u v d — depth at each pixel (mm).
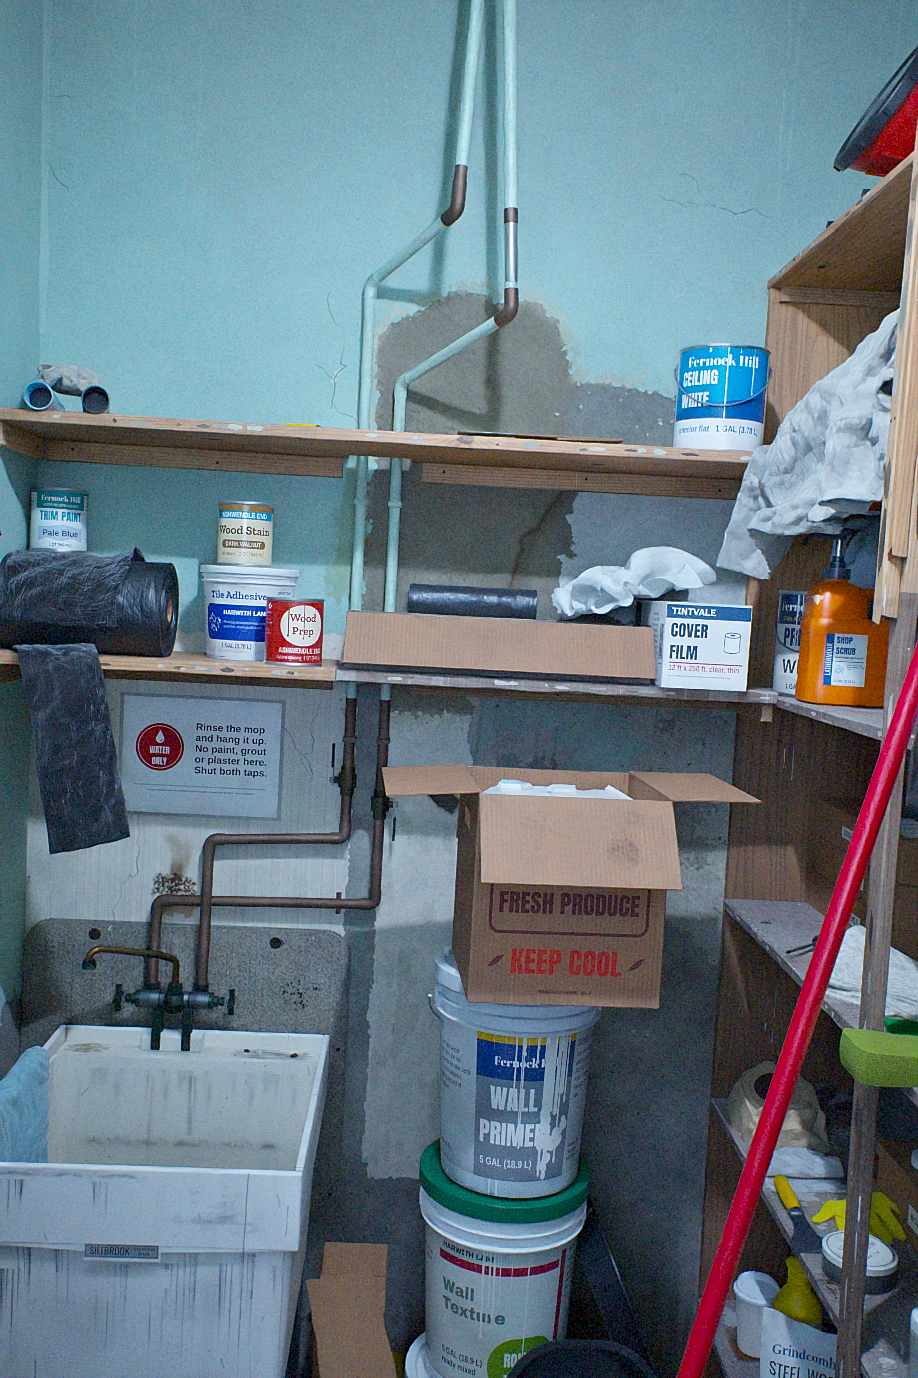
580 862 1927
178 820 2568
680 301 2512
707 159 2491
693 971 2623
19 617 2214
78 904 2576
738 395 2270
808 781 2576
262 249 2483
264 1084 2494
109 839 2246
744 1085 2497
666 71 2476
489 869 1906
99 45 2445
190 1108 2492
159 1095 2490
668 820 1983
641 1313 2680
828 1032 2619
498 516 2537
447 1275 2189
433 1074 2627
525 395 2519
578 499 2538
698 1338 1355
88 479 2510
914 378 1645
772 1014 2613
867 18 2478
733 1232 1358
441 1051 2235
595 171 2487
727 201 2498
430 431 2520
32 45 2371
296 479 2520
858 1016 1883
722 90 2481
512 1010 2109
